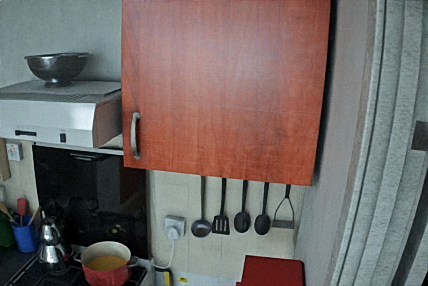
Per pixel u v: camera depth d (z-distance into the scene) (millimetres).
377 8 451
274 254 1461
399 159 495
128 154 1077
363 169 528
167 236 1522
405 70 453
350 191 559
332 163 822
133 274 1498
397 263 569
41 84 1216
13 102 955
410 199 523
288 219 1398
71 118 918
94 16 1277
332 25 937
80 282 1398
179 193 1443
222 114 987
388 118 491
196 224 1462
